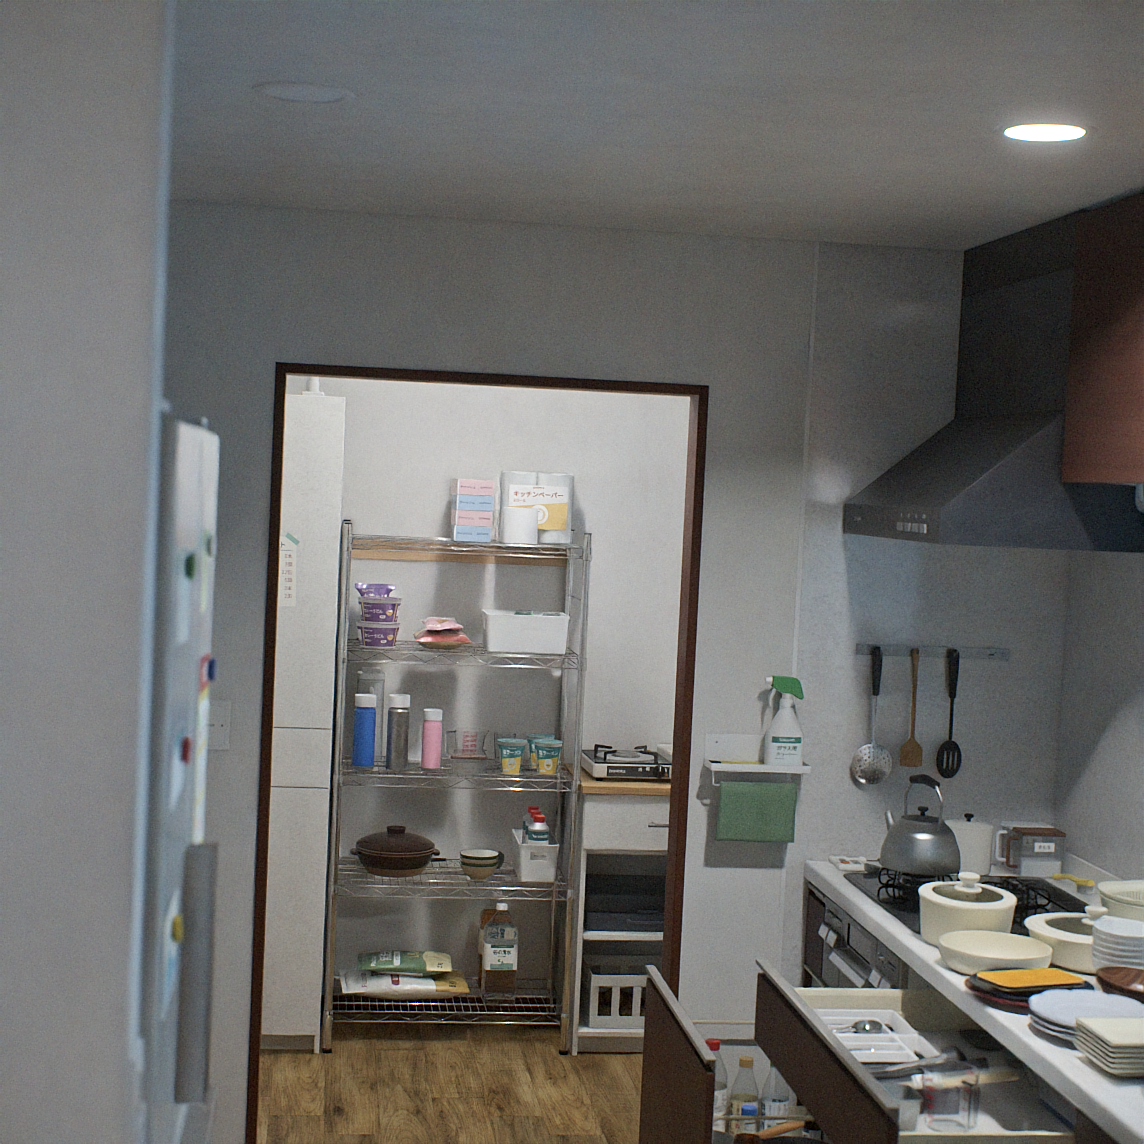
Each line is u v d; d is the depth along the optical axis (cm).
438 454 614.9
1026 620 480.5
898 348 472.3
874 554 474.5
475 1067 570.2
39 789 173.3
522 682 622.6
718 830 464.9
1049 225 415.0
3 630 172.1
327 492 565.6
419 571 616.2
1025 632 480.7
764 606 471.7
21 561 171.9
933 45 262.1
